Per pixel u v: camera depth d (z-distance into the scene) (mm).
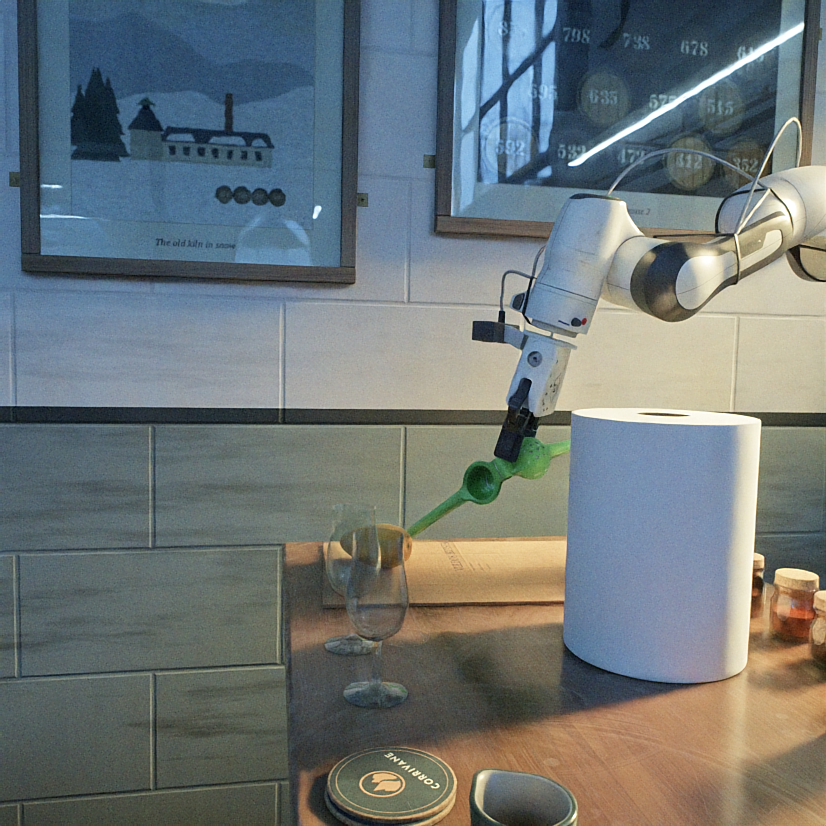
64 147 1284
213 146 1327
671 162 1485
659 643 750
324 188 1368
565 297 983
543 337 1003
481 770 380
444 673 763
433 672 765
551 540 1306
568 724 665
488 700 707
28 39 1251
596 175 1459
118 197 1306
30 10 1248
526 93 1421
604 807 545
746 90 1501
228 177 1336
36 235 1276
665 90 1471
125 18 1285
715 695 728
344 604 946
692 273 935
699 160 1495
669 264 935
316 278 1367
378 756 590
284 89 1341
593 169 1457
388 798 536
